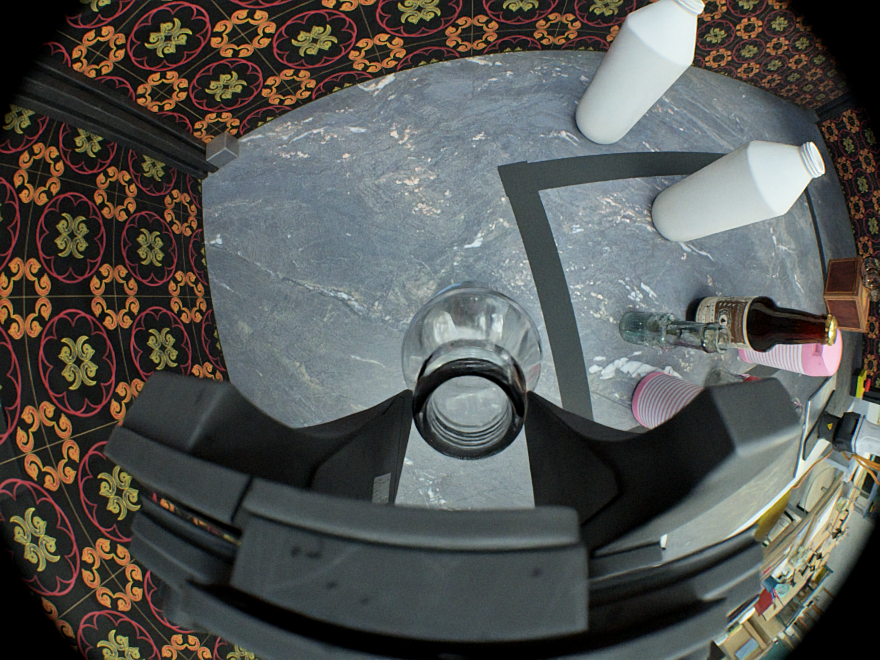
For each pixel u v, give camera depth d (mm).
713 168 190
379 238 357
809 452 288
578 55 318
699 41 217
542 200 340
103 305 190
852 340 269
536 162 337
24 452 60
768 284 312
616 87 211
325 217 361
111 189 194
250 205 368
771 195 130
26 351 86
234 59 213
